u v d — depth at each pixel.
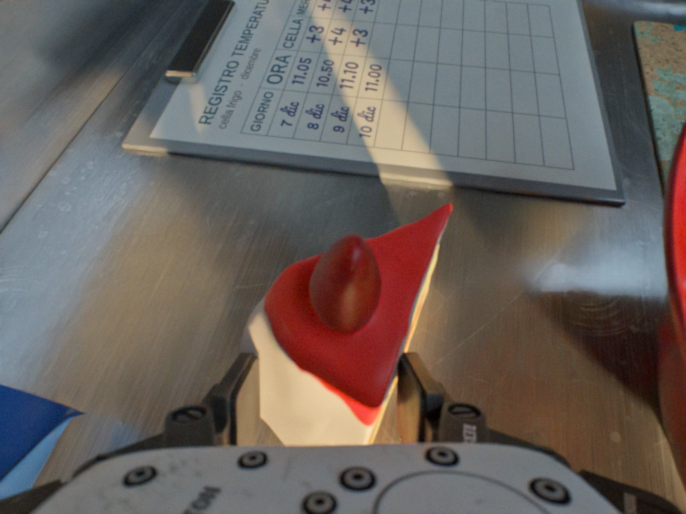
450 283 0.212
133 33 0.305
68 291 0.213
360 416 0.128
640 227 0.228
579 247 0.222
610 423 0.177
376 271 0.117
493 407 0.181
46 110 0.248
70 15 0.251
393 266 0.144
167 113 0.273
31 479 0.146
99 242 0.228
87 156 0.260
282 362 0.140
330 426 0.138
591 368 0.189
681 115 0.268
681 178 0.099
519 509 0.060
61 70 0.252
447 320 0.202
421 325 0.201
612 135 0.264
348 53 0.302
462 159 0.249
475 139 0.257
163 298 0.210
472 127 0.262
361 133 0.261
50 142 0.255
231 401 0.114
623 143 0.260
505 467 0.072
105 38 0.281
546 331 0.198
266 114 0.271
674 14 0.332
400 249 0.150
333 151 0.253
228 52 0.305
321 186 0.245
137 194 0.244
